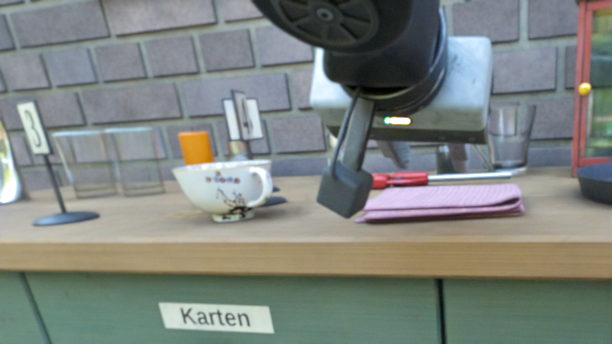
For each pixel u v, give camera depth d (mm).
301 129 1003
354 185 287
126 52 1031
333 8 208
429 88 291
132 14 995
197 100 1033
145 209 670
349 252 429
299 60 952
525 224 431
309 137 1005
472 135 339
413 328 472
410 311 465
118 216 623
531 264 395
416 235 415
